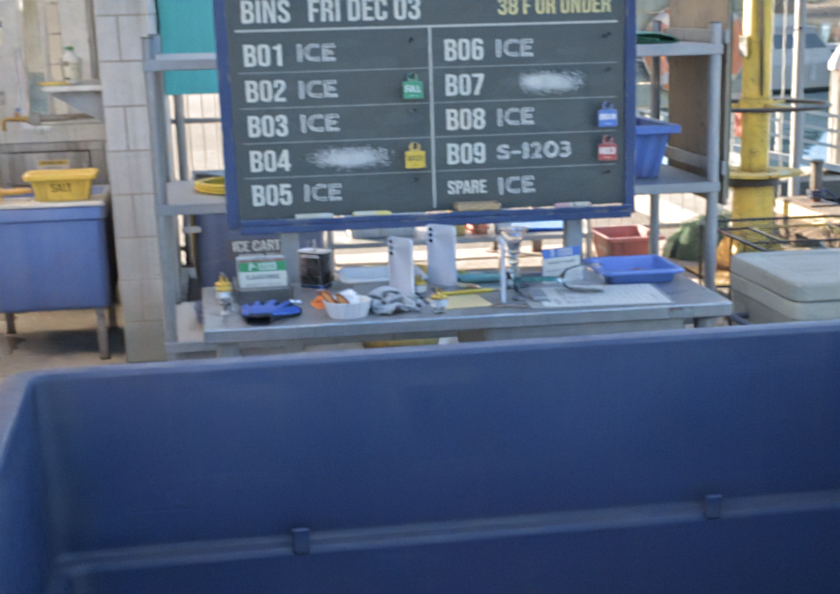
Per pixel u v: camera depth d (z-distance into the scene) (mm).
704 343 2087
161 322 6066
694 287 3408
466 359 2033
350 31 3481
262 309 3154
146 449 1988
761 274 3470
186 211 3753
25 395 1854
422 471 2064
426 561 2075
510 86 3571
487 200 3638
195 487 2013
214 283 6208
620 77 3604
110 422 1970
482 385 2046
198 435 1995
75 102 5884
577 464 2101
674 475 2132
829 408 2147
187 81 6807
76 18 6892
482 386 2047
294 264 3634
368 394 2021
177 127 8155
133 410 1971
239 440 2007
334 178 3568
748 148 7429
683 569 2146
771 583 2175
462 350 2030
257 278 3362
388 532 2075
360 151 3560
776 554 2166
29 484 1805
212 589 2031
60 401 1951
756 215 7472
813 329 2111
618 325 3241
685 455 2127
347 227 3529
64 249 5991
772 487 2164
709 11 3979
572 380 2067
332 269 7776
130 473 1993
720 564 2154
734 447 2137
